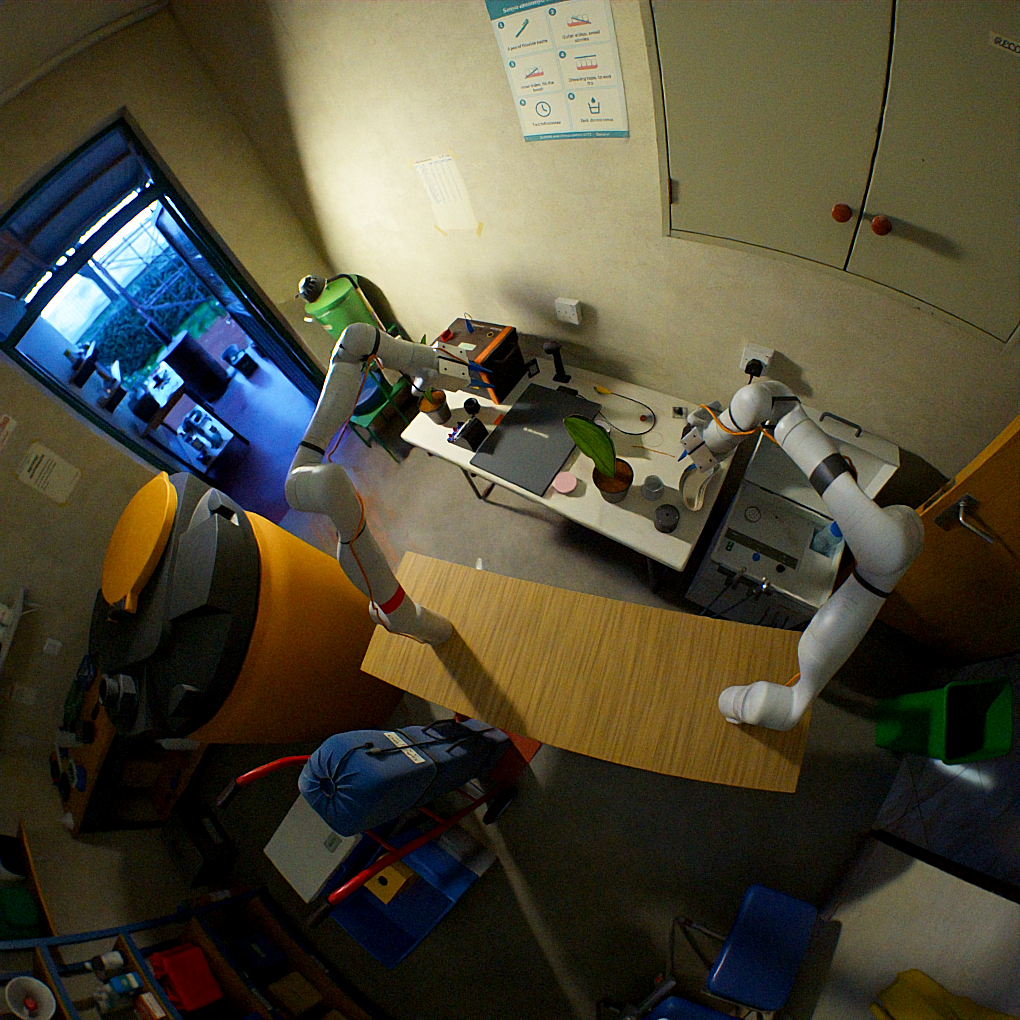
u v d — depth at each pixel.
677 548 1.048
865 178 0.293
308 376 2.296
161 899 0.905
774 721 0.561
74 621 1.225
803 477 1.107
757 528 1.154
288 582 1.159
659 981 0.597
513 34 0.485
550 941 0.993
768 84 0.268
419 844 0.718
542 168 0.818
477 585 1.203
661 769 0.813
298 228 1.563
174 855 1.181
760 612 1.221
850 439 0.838
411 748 0.863
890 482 0.937
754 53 0.238
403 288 1.682
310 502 0.596
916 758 0.922
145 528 0.954
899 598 0.966
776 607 1.106
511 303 1.400
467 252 1.264
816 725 1.184
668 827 1.168
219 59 0.664
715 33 0.239
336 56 0.638
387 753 0.761
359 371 0.692
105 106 0.509
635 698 0.925
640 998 0.738
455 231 1.193
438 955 1.015
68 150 0.520
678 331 1.074
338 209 1.350
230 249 1.348
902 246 0.329
